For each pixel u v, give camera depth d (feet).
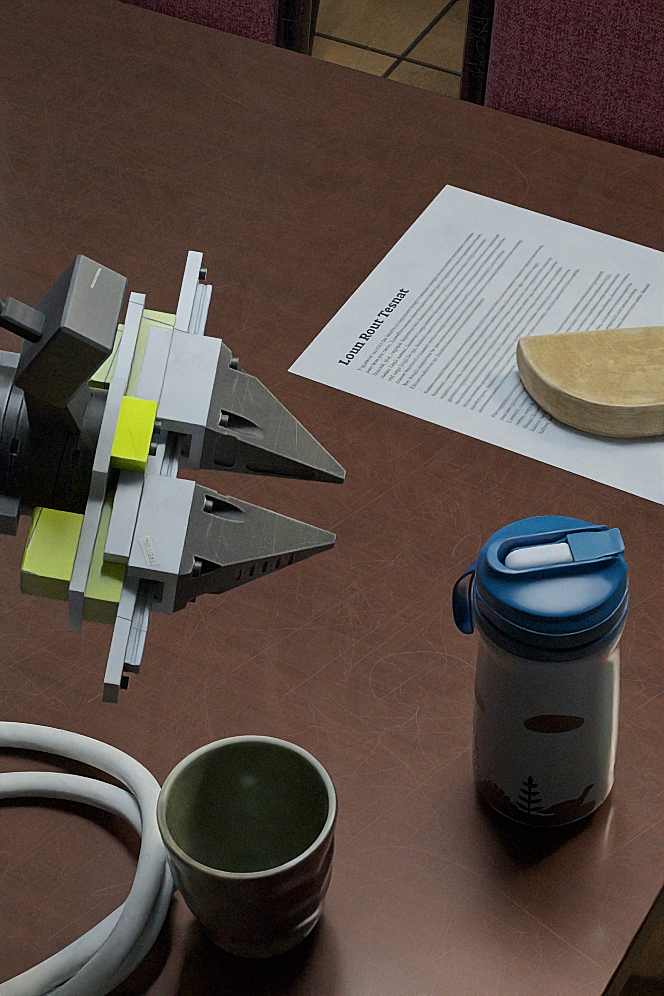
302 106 5.375
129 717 4.102
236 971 3.721
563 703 3.643
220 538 3.103
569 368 4.565
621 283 4.882
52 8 5.707
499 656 3.609
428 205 5.095
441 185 5.144
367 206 5.101
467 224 5.042
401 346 4.768
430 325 4.811
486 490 4.466
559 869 3.836
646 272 4.904
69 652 4.216
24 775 3.963
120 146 5.294
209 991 3.696
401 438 4.577
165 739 4.064
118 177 5.212
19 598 4.315
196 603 4.289
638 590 4.268
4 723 4.049
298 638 4.218
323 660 4.178
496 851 3.867
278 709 4.102
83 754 3.983
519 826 3.901
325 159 5.228
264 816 3.780
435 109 5.346
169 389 3.169
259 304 4.882
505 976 3.694
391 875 3.841
